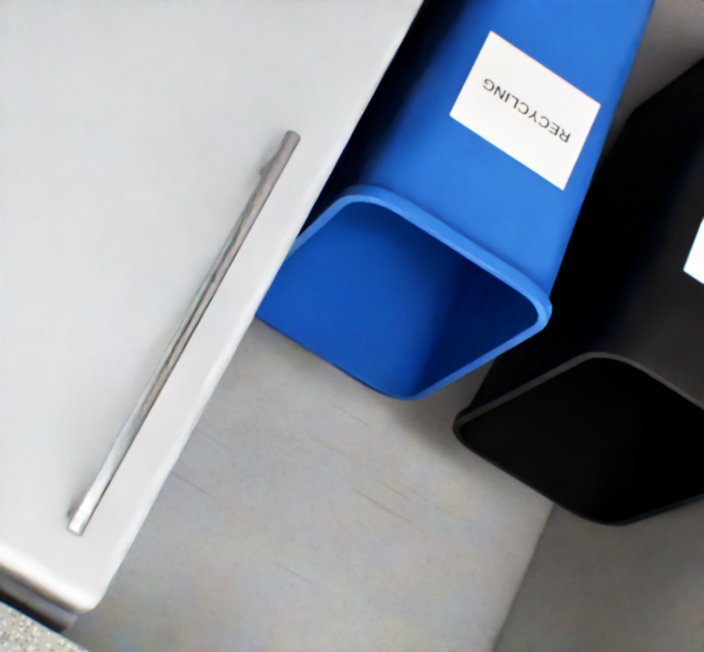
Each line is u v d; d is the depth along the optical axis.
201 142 1.279
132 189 1.248
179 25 1.299
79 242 1.222
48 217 1.218
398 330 1.749
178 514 1.854
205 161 1.276
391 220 1.775
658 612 1.626
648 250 1.533
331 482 1.931
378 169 1.438
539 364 1.597
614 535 1.816
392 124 1.481
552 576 1.905
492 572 1.976
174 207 1.257
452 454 1.998
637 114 1.844
